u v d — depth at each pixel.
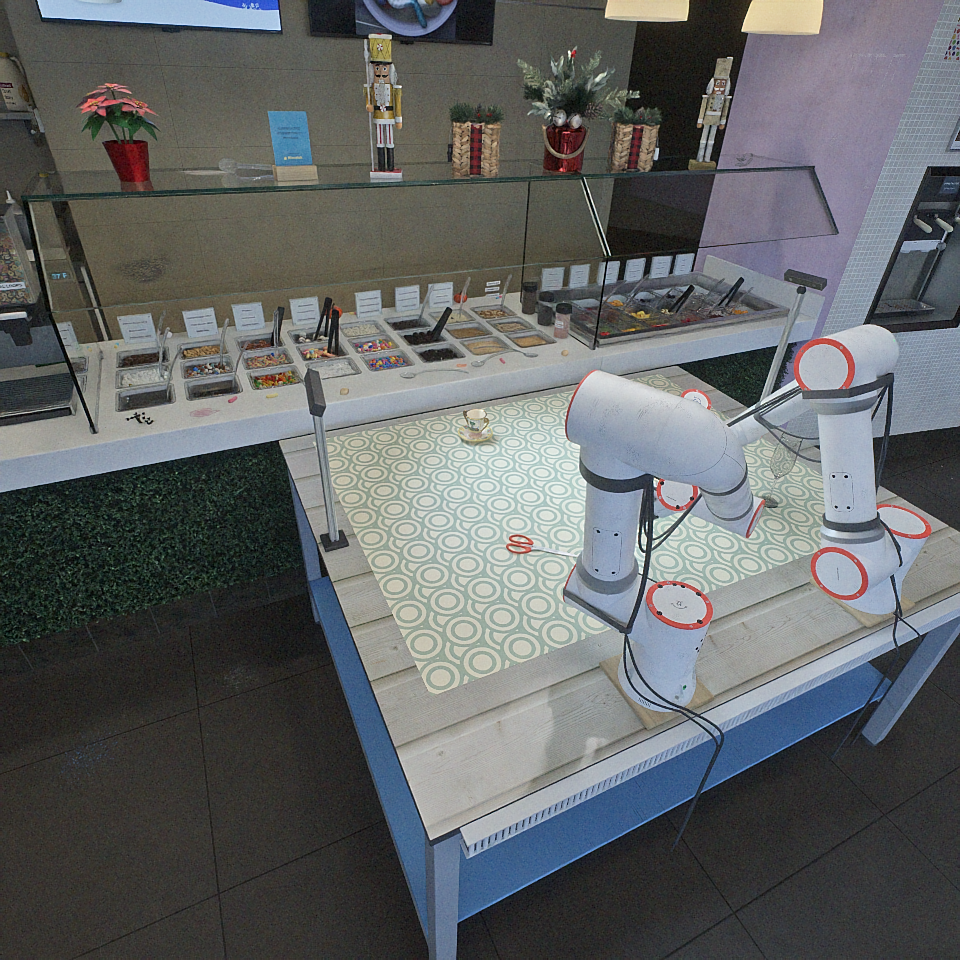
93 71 2.687
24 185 3.364
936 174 2.519
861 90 2.449
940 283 3.049
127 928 1.507
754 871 1.666
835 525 1.235
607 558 1.048
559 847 1.477
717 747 1.112
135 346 2.292
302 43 2.956
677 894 1.613
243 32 2.786
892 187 2.502
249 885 1.594
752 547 1.563
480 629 1.306
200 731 1.946
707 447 0.795
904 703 1.852
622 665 1.191
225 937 1.499
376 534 1.551
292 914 1.544
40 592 1.962
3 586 1.900
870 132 2.453
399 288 2.644
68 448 1.705
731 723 1.173
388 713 1.133
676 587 1.117
